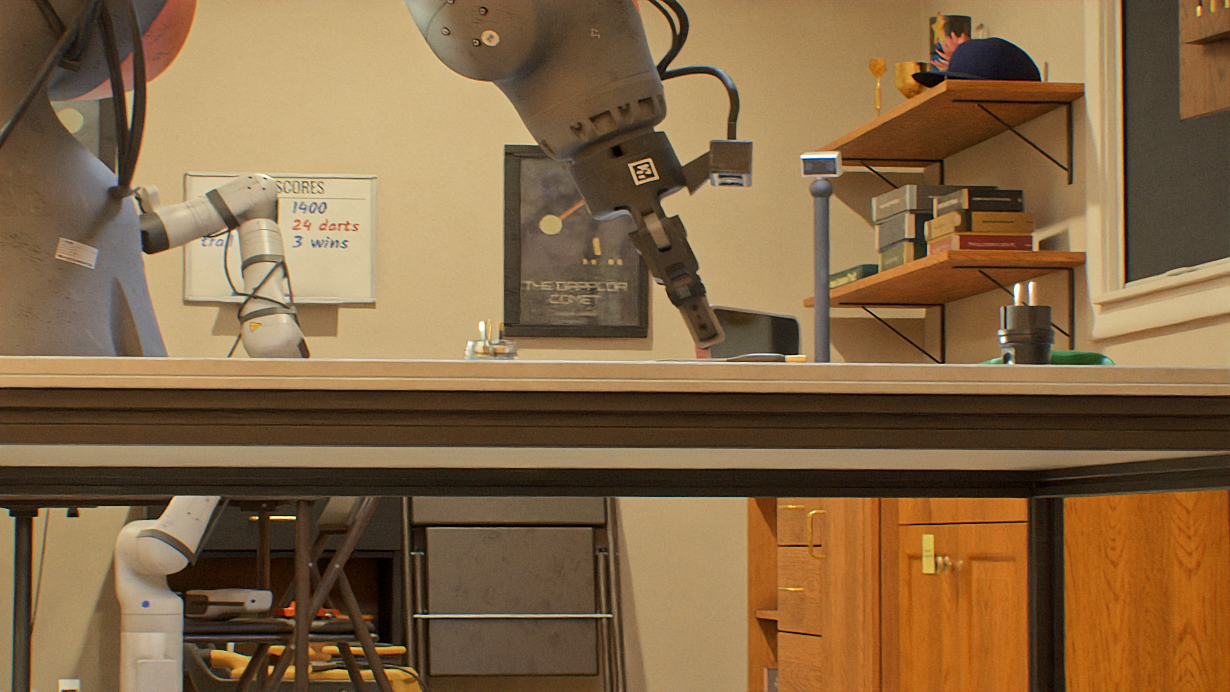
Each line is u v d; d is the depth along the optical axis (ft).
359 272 24.939
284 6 25.022
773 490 12.564
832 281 24.698
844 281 24.338
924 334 25.552
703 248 25.360
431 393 6.317
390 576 23.789
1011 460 11.305
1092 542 18.044
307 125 24.985
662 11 7.940
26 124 8.788
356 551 23.554
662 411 6.381
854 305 25.102
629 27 7.936
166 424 6.243
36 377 6.179
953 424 6.487
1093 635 18.009
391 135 25.072
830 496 12.596
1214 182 19.337
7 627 24.409
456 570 24.365
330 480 12.350
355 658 21.094
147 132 24.807
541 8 7.763
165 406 6.243
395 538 23.534
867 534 21.015
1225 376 6.526
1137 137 20.759
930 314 25.378
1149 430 6.518
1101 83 21.121
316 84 25.016
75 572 24.508
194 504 17.084
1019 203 21.851
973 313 24.154
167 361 6.229
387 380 6.274
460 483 12.420
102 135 24.679
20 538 23.073
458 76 25.177
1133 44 20.860
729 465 11.996
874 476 12.624
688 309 7.892
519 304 25.045
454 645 24.188
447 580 24.332
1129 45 20.939
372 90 25.074
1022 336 8.125
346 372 6.277
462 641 24.206
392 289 24.992
